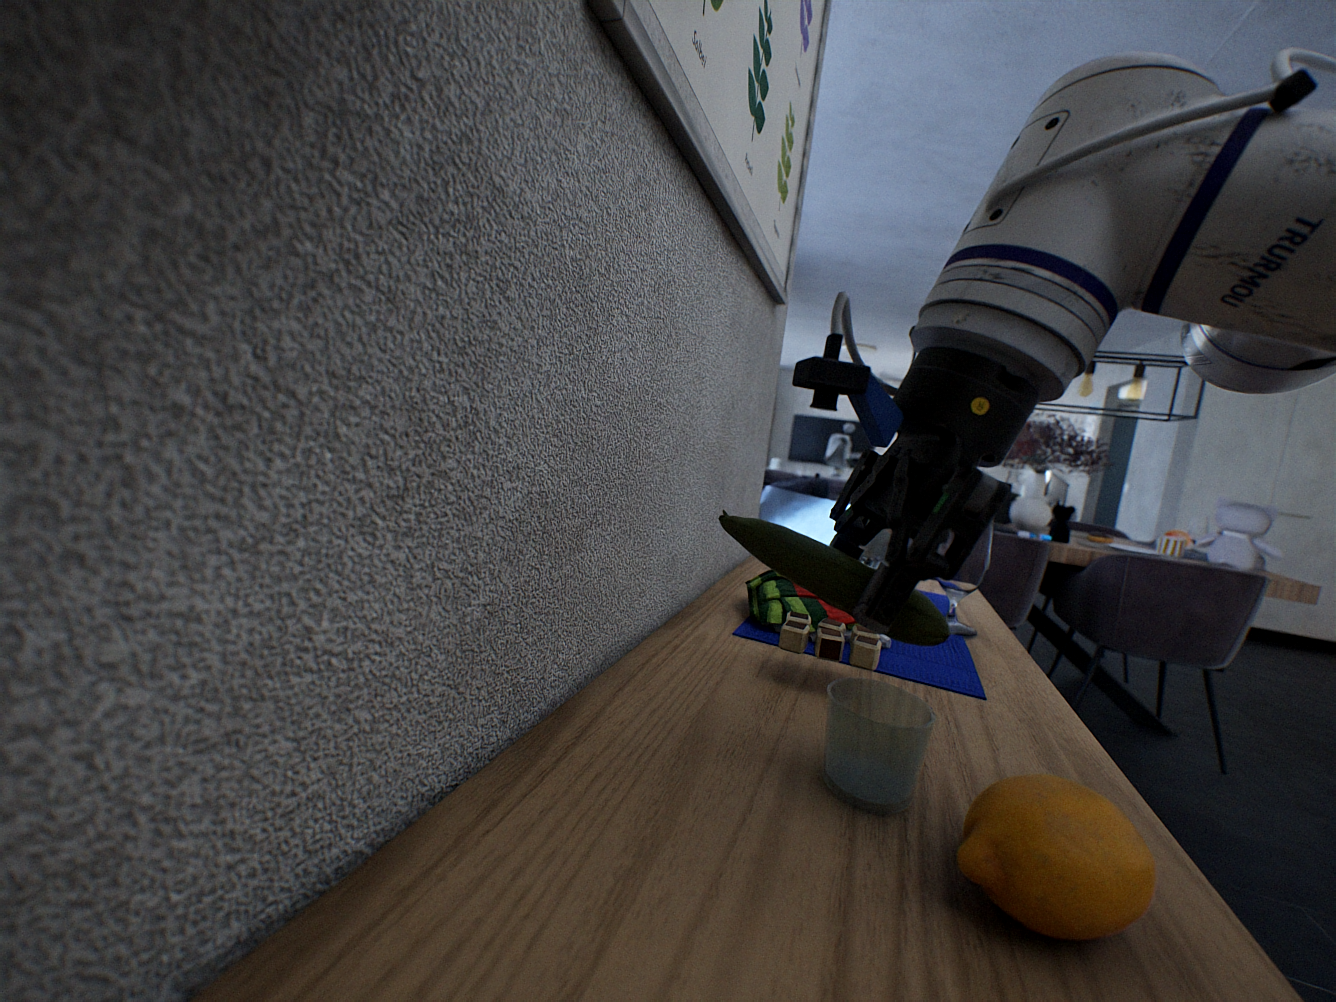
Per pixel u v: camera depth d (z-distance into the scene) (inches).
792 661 23.94
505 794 13.36
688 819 13.30
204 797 8.43
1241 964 11.14
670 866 11.79
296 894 10.22
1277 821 73.03
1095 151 11.20
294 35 7.97
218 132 7.30
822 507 73.91
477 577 13.73
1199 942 11.56
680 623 26.94
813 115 44.42
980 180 103.96
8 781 6.37
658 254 20.80
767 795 14.59
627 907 10.65
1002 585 89.33
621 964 9.51
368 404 10.06
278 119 7.95
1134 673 124.99
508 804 13.03
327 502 9.59
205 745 8.32
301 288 8.62
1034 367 12.16
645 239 19.58
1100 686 102.14
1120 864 10.41
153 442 7.15
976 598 40.16
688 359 25.67
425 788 13.12
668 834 12.72
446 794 13.89
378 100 9.34
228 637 8.40
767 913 10.92
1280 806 76.81
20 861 6.57
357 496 10.14
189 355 7.38
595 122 15.52
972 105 82.88
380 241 9.78
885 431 13.13
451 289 11.49
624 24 14.78
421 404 11.22
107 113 6.29
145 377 6.97
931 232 129.96
